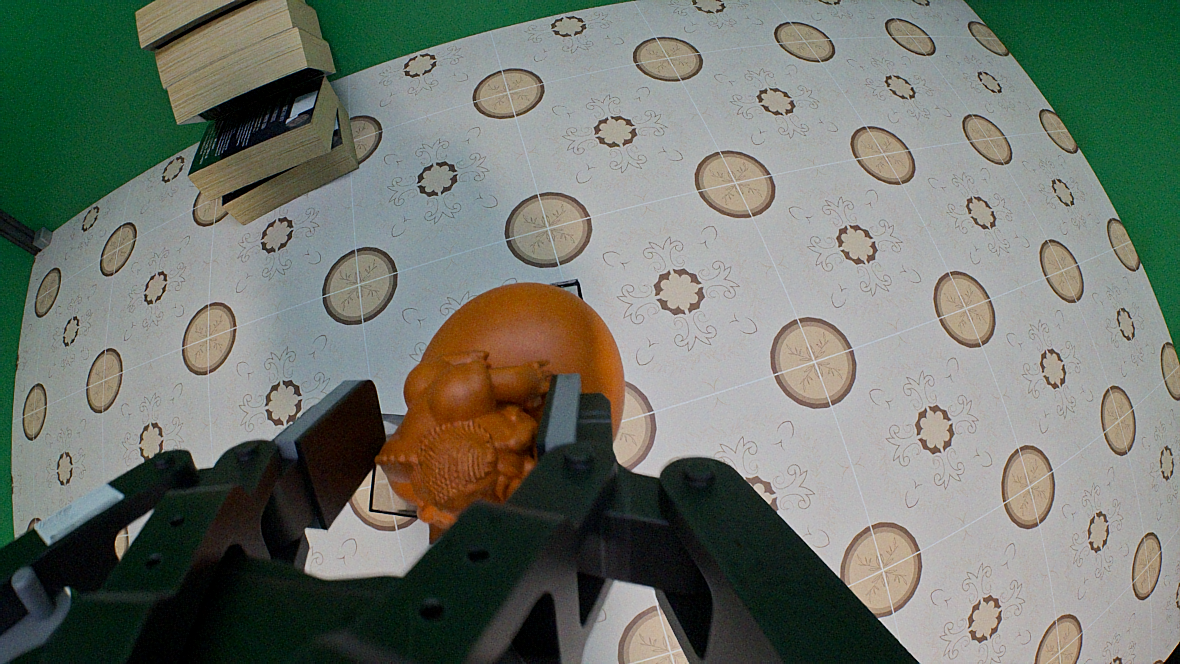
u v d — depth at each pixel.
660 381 0.456
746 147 0.532
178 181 0.587
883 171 0.515
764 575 0.050
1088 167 0.510
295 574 0.055
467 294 0.495
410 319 0.491
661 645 0.384
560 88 0.574
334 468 0.101
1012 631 0.347
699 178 0.521
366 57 0.597
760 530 0.058
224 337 0.500
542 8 0.606
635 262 0.494
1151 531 0.345
